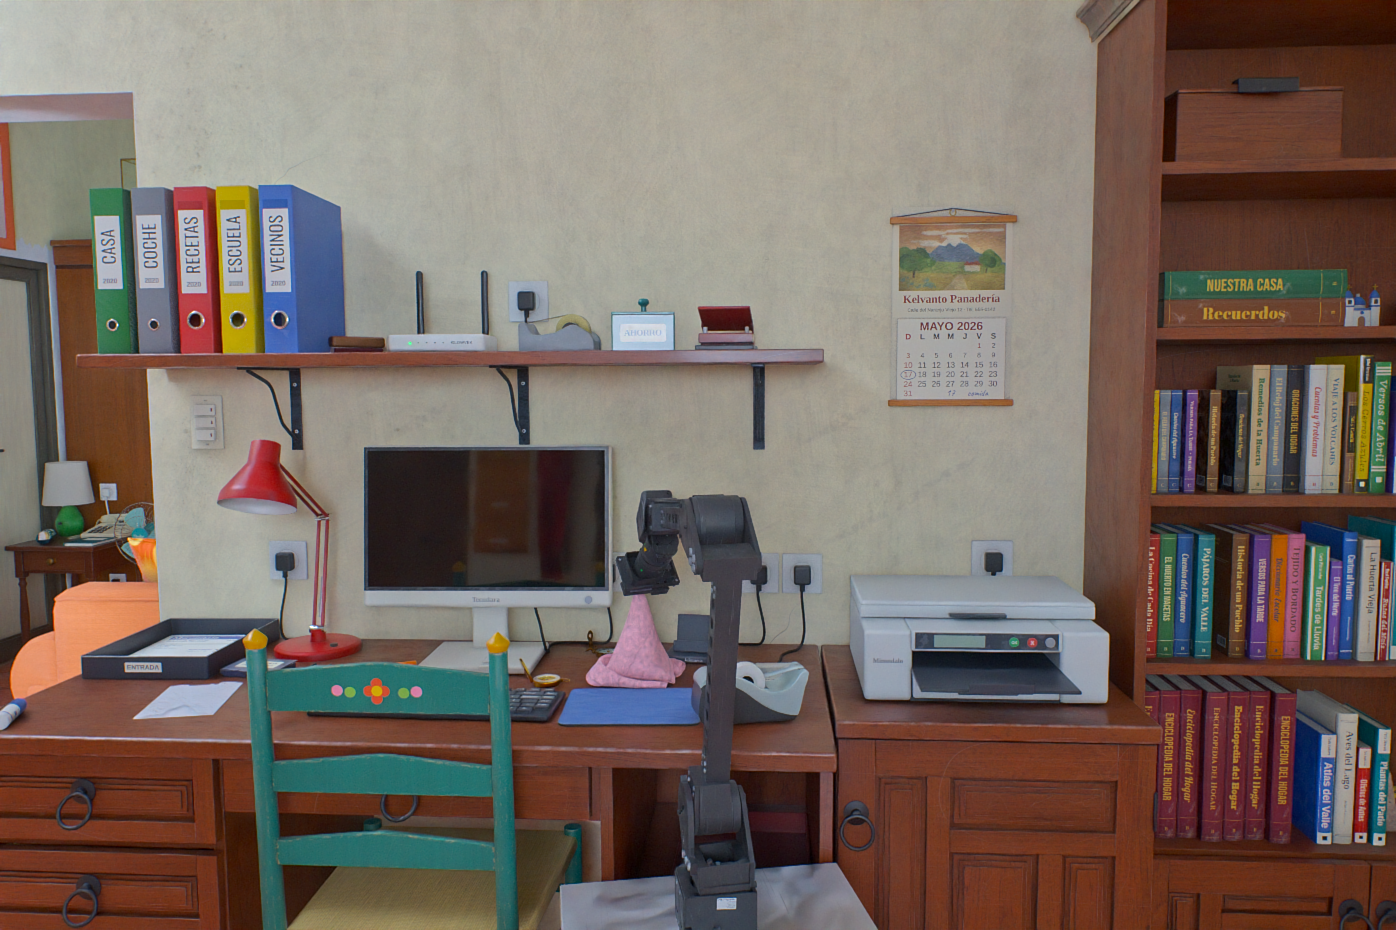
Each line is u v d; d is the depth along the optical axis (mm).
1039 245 2046
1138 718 1663
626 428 2138
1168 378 2039
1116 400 1891
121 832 1628
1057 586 1932
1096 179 2008
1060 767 1650
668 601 2164
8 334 4831
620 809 1667
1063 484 2083
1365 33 1894
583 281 2119
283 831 1834
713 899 1312
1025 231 2046
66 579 5170
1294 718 1831
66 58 2157
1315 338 1749
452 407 2162
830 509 2122
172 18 2134
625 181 2095
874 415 2099
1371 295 1815
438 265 2138
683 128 2077
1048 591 1888
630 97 2080
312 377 2178
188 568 2235
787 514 2129
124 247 1916
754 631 2156
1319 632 1813
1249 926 1801
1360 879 1779
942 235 2054
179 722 1671
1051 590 1897
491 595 2026
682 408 2126
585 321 1940
